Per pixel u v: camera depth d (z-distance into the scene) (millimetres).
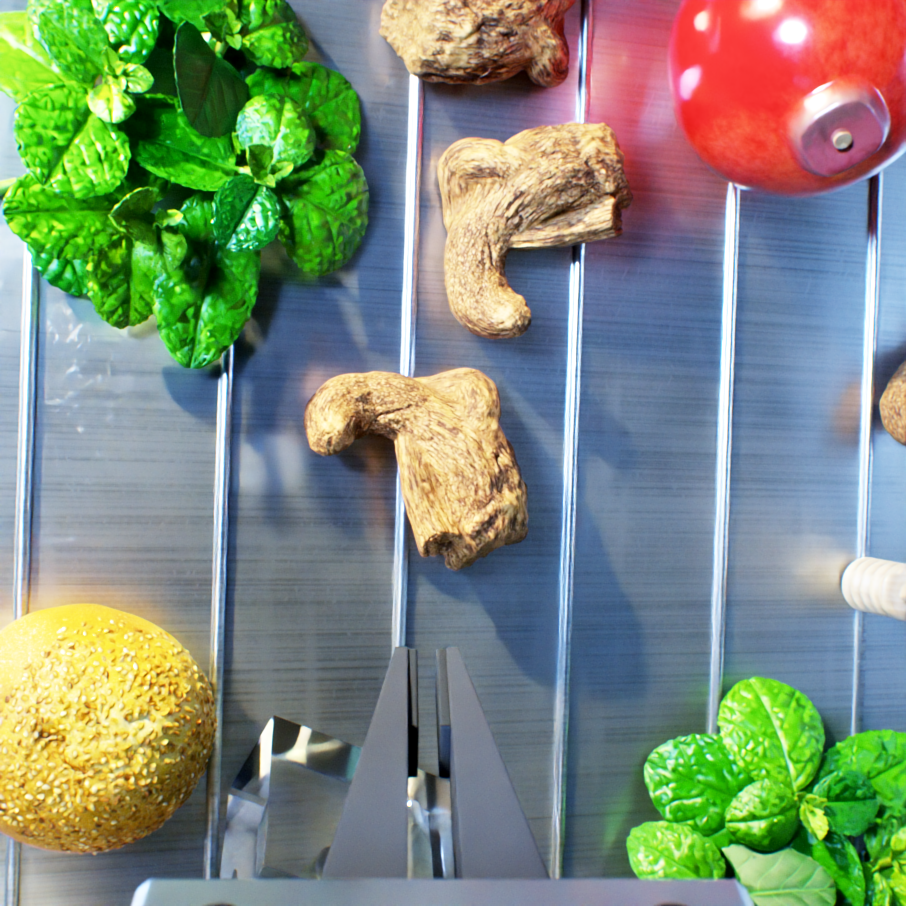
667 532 450
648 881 147
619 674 445
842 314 470
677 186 449
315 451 388
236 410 404
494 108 428
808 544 467
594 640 442
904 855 436
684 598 452
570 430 436
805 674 467
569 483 436
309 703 412
